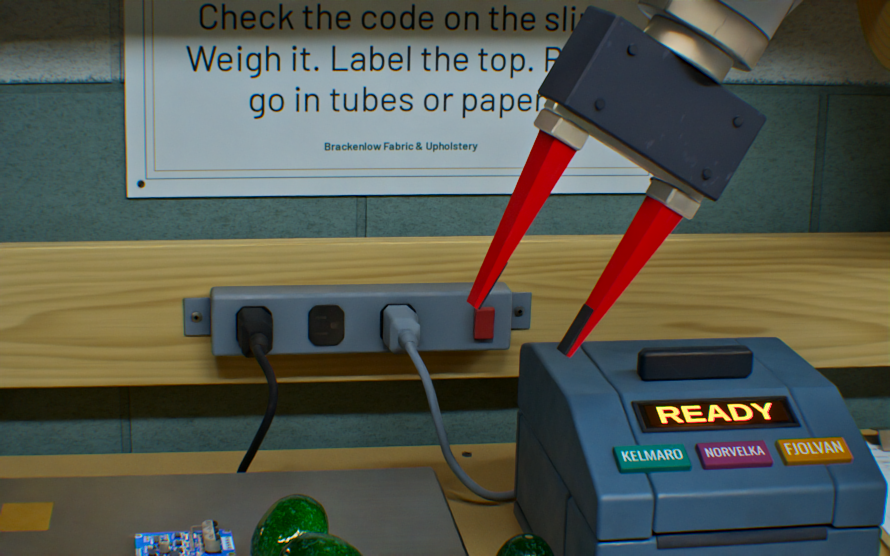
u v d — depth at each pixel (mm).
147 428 1360
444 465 1333
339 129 1313
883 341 1385
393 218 1343
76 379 1288
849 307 1371
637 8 1322
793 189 1388
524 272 1320
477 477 1309
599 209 1367
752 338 1163
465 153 1333
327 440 1387
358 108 1310
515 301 1323
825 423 1024
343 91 1305
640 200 1371
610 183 1358
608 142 905
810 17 1349
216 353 1267
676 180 930
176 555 986
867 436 1401
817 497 972
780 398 1040
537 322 1333
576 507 1015
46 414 1344
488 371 1338
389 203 1339
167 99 1286
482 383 1394
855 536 983
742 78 1355
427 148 1328
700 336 1358
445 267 1309
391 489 1123
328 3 1284
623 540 963
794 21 1348
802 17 1348
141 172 1298
